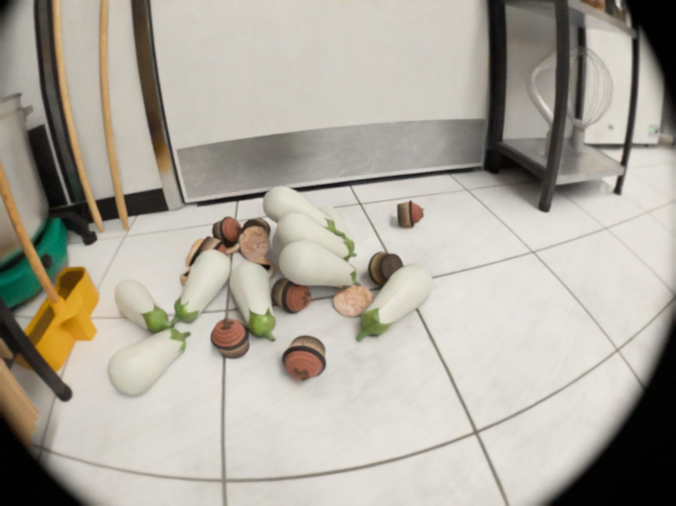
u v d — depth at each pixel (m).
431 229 0.803
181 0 0.714
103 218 0.970
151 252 0.802
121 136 0.868
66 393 0.394
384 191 0.999
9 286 0.543
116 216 0.975
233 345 0.493
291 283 0.583
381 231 0.815
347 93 0.912
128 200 0.957
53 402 0.384
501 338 0.487
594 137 1.184
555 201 0.865
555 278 0.585
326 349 0.523
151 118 0.852
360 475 0.323
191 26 0.757
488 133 1.028
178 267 0.742
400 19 0.822
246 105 0.889
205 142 0.920
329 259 0.570
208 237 0.723
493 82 0.942
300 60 0.851
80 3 0.641
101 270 0.739
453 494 0.272
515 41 0.878
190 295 0.576
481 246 0.721
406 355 0.494
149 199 0.968
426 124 0.985
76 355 0.492
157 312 0.532
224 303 0.633
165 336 0.488
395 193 0.983
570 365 0.395
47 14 0.619
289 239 0.608
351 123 0.957
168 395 0.441
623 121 1.165
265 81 0.865
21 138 0.582
